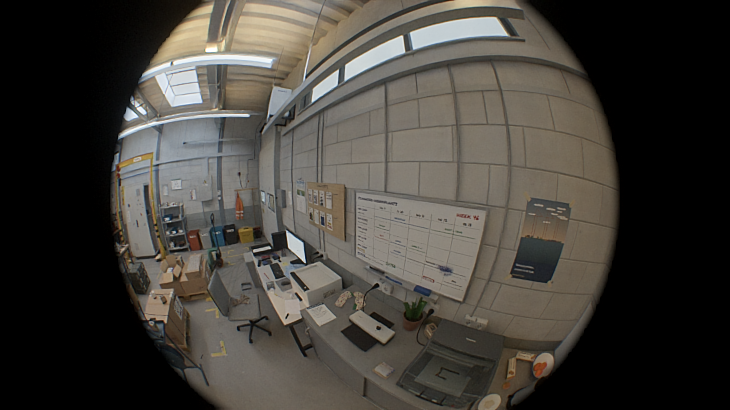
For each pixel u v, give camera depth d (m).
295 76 2.157
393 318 0.995
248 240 3.934
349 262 1.475
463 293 0.712
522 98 0.405
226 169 3.622
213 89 1.383
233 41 0.945
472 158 0.680
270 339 1.258
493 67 0.449
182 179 2.500
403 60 0.781
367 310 1.092
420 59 0.701
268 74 2.181
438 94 0.735
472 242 0.686
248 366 0.721
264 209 3.991
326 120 1.519
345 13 1.050
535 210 0.458
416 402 0.293
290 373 0.855
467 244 0.706
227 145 3.511
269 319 1.594
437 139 0.800
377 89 1.032
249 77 2.076
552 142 0.339
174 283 0.968
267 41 1.258
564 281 0.259
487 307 0.618
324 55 1.495
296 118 2.074
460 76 0.616
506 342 0.450
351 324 0.912
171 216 2.127
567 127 0.237
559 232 0.342
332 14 1.069
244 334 1.167
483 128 0.609
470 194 0.711
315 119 1.675
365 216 1.209
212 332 0.899
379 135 1.079
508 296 0.532
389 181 1.067
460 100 0.659
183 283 1.130
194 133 2.558
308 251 2.134
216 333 0.927
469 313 0.698
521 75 0.355
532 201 0.469
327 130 1.516
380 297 1.232
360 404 0.591
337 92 1.270
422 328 0.862
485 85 0.531
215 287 1.031
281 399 0.465
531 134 0.425
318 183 1.645
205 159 3.008
